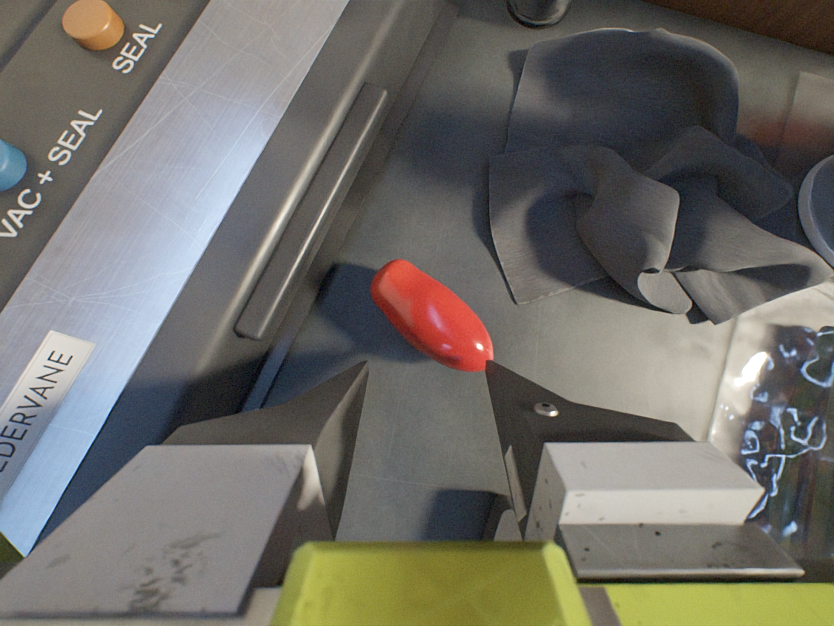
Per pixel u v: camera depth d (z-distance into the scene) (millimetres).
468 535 149
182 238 113
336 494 81
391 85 170
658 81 168
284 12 126
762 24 194
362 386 114
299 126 130
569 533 56
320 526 69
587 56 176
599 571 50
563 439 67
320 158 136
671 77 164
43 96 107
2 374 96
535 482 69
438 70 199
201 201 116
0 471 96
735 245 145
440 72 198
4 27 111
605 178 153
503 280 172
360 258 177
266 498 53
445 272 174
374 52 143
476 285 172
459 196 182
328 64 134
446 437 157
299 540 58
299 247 129
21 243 99
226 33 118
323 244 172
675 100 170
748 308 157
